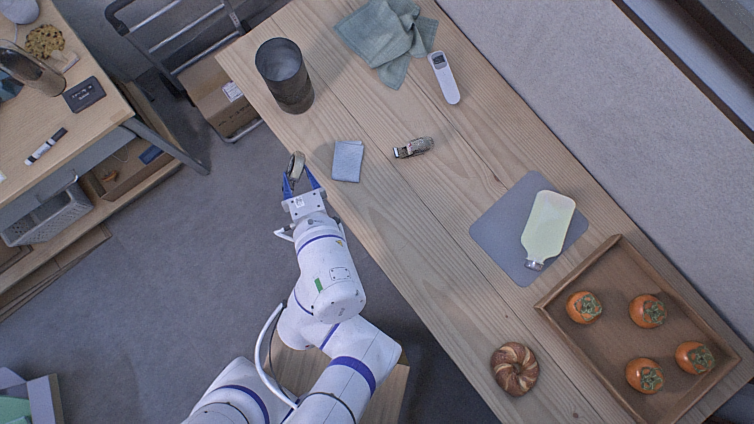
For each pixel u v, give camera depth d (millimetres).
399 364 1260
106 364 1886
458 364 1074
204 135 2040
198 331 1900
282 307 936
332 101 1187
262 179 2001
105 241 1969
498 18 1048
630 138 940
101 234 1951
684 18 725
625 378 1055
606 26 802
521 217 1127
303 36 1219
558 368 1069
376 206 1140
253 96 1194
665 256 1116
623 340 1068
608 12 779
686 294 1090
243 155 2021
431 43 1207
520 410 1055
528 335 1082
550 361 1071
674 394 1047
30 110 1306
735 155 755
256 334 1894
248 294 1921
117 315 1918
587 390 1060
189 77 1804
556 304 1085
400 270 1113
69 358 1893
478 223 1126
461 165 1153
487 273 1107
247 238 1960
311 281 841
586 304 1029
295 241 922
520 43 1040
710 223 909
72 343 1903
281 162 2012
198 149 2029
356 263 1933
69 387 1874
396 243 1124
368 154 1162
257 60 1008
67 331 1911
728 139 746
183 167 2017
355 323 920
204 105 1784
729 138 743
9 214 1346
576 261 1108
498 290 1100
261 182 1999
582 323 1042
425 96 1185
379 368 875
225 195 1993
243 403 921
